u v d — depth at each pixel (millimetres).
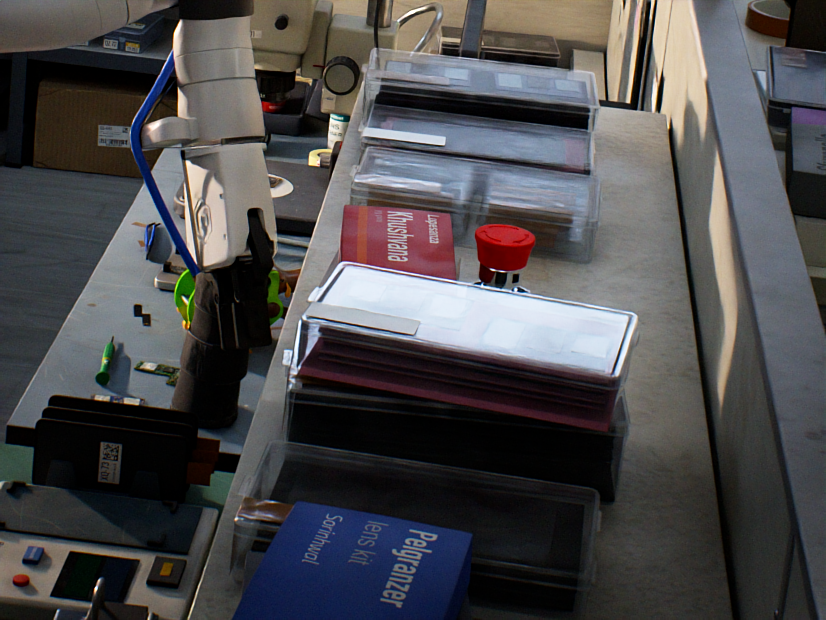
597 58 3425
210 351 2253
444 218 1544
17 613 1868
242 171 1948
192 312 2431
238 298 1954
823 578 968
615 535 1263
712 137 1649
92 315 2512
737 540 1242
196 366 2263
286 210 2833
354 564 1038
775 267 1330
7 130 5170
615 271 1662
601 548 1247
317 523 1074
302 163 3088
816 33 2188
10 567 1914
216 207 1949
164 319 2523
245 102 1973
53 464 2080
